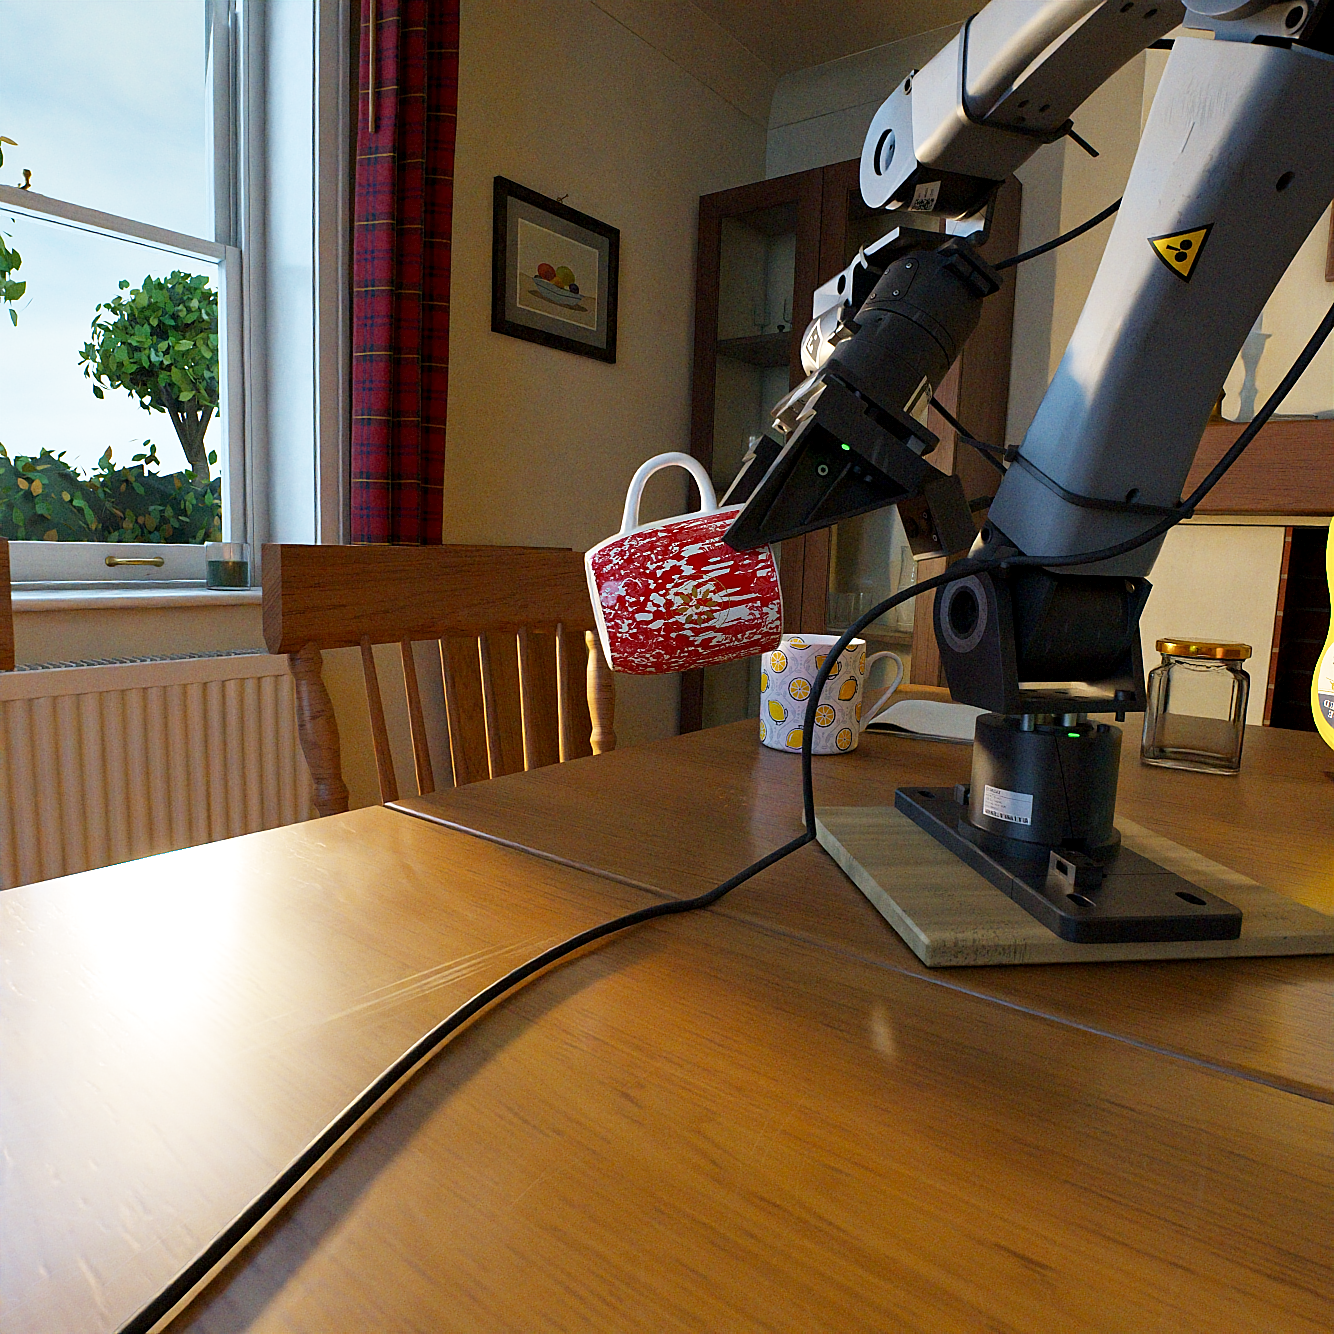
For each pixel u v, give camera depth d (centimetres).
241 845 44.5
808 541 248.7
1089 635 40.5
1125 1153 23.2
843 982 32.4
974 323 51.2
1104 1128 24.3
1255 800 59.9
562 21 215.9
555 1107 24.5
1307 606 212.6
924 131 46.4
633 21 234.1
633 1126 23.8
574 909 38.2
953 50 43.8
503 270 207.5
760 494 45.6
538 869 42.8
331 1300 17.8
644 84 241.2
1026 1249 19.8
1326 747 79.1
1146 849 45.1
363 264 171.7
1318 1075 27.0
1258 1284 18.9
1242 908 37.5
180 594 157.9
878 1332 17.6
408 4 167.4
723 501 55.6
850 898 40.5
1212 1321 17.9
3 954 31.9
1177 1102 25.5
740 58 262.7
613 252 236.1
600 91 228.6
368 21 166.1
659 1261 19.2
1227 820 54.9
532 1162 22.3
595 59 225.9
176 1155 21.9
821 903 39.8
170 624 159.6
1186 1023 30.1
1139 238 33.1
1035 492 38.9
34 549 157.1
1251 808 57.8
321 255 173.0
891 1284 18.8
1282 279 177.5
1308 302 175.3
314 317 174.8
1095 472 36.6
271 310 182.8
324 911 37.0
